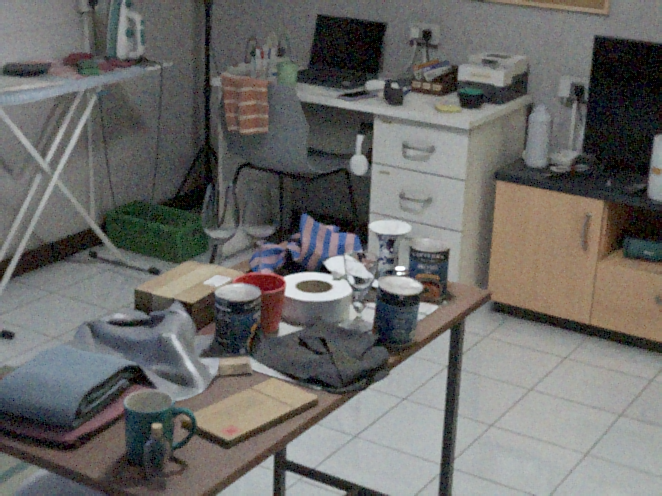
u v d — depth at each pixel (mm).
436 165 4236
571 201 4138
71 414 1931
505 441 3526
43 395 1956
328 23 4776
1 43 4346
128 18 4506
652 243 4144
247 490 3218
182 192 5450
